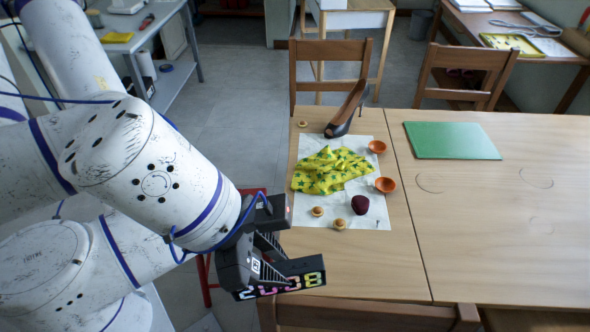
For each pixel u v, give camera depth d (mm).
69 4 678
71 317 529
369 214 908
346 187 985
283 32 3462
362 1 2373
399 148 1128
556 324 985
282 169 2136
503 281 764
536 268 791
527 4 2429
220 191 366
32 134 352
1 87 427
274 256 533
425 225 883
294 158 1081
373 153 1106
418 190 980
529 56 1739
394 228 874
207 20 4226
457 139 1162
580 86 1842
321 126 1220
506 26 2086
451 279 766
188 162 332
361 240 844
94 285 534
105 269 541
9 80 453
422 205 936
